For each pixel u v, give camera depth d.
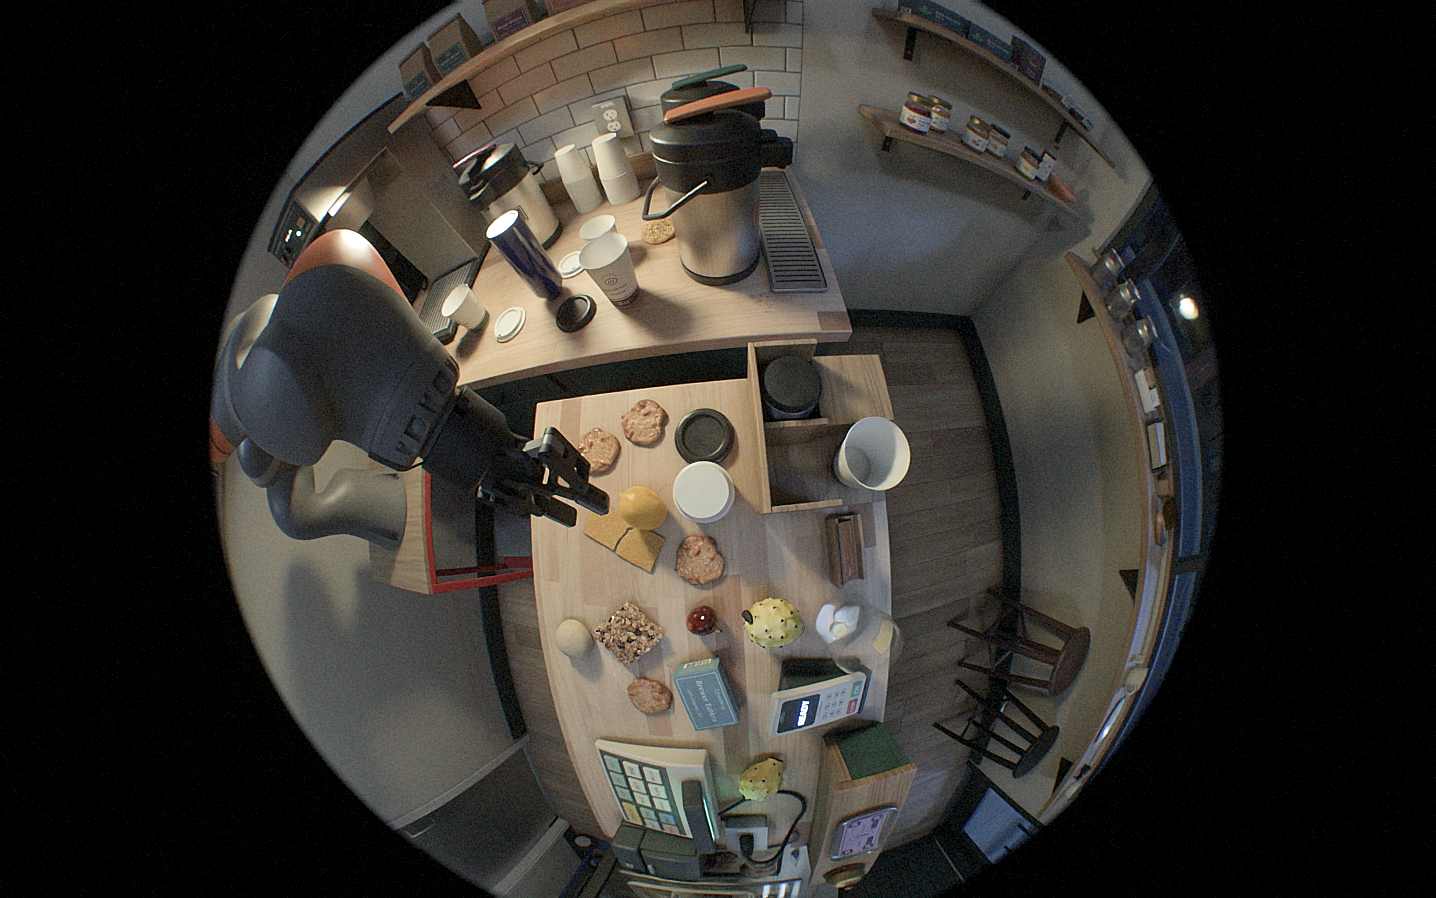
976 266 0.977
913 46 0.191
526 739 1.056
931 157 0.547
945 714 0.961
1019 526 1.067
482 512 1.360
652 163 0.653
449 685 0.773
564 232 0.672
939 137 0.391
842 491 0.452
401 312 0.127
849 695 0.336
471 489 0.193
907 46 0.199
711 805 0.284
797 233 0.582
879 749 0.277
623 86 0.404
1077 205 0.354
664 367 0.677
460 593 1.080
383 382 0.116
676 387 0.527
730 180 0.344
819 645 0.407
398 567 0.508
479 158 0.362
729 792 0.332
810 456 0.469
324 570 0.371
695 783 0.295
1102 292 0.379
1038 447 0.959
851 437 0.418
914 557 1.235
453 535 1.131
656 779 0.307
